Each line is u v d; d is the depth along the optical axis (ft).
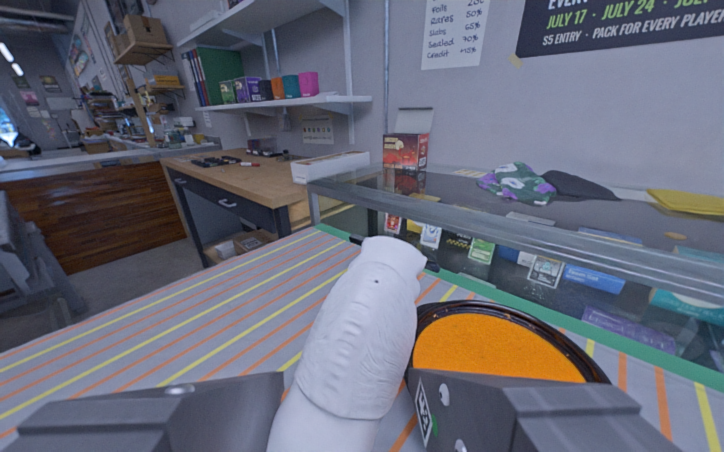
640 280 1.265
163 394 0.183
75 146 38.303
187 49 7.487
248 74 5.818
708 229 2.068
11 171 5.362
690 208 1.740
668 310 2.387
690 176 2.081
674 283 1.189
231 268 1.717
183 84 8.570
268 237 6.055
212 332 1.221
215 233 8.682
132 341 1.190
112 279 6.839
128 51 8.275
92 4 13.108
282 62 4.916
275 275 1.625
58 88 35.774
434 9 2.902
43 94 34.997
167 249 8.257
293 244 1.992
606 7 2.076
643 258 1.303
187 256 7.801
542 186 2.150
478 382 0.213
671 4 1.871
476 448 0.211
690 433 0.786
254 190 3.211
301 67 4.620
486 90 2.830
